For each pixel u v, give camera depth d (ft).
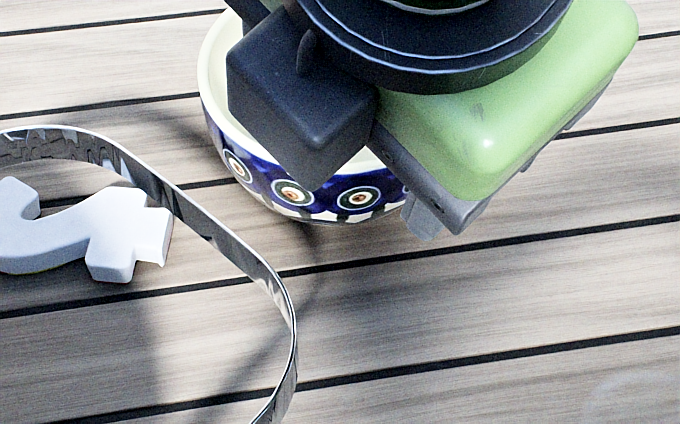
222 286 1.662
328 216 1.600
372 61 0.869
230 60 0.945
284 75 0.941
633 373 1.588
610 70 0.945
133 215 1.673
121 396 1.553
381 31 0.872
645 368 1.593
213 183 1.772
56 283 1.658
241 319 1.625
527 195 1.764
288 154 0.991
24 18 1.965
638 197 1.766
